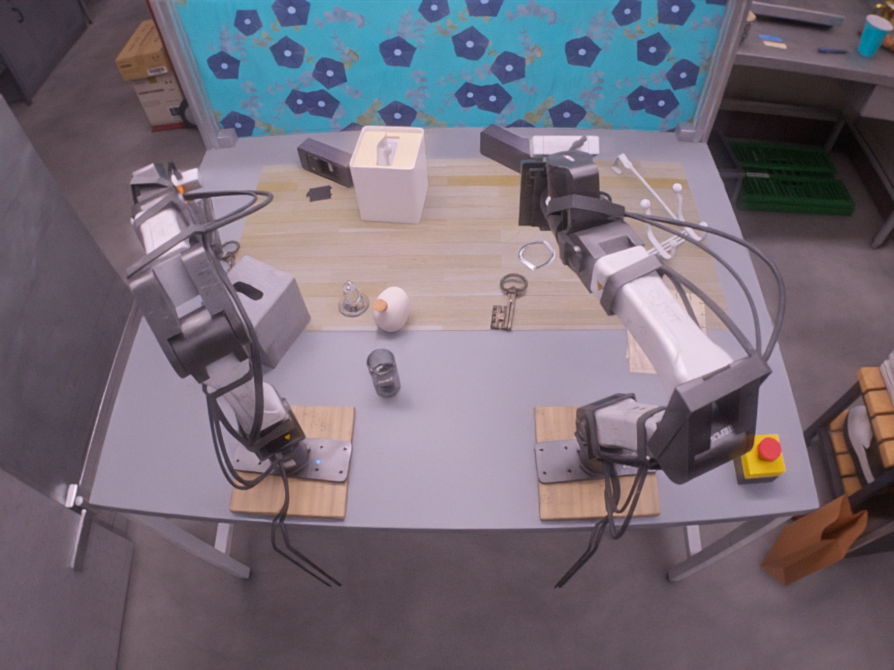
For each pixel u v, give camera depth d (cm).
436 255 118.6
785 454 92.4
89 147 271.6
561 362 104.2
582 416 83.1
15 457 115.3
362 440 97.0
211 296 59.1
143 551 159.6
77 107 295.7
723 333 106.5
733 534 112.3
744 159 239.9
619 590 152.0
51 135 282.2
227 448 96.5
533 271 115.6
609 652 142.6
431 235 121.6
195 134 269.7
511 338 107.3
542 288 113.3
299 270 117.5
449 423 98.4
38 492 117.5
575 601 151.1
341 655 144.3
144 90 256.4
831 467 153.7
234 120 138.4
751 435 55.3
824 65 144.3
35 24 301.0
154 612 149.2
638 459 66.7
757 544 156.2
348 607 151.8
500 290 113.3
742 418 53.8
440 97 133.9
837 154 253.0
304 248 120.8
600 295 65.3
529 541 161.2
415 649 145.2
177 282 60.6
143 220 68.3
